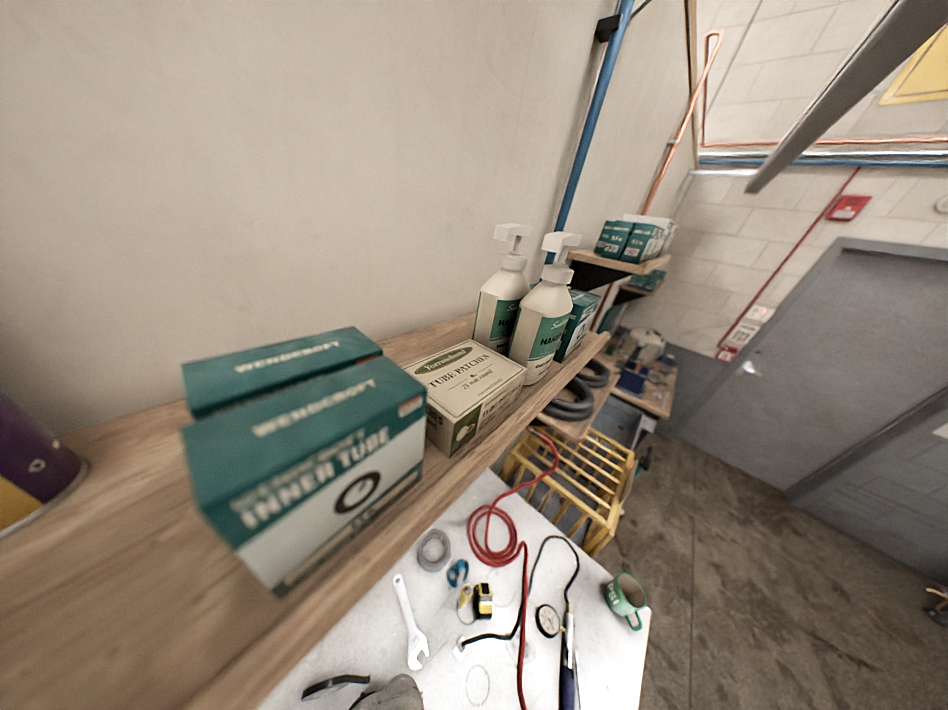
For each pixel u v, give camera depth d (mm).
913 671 1386
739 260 1969
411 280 358
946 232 1413
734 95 1743
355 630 659
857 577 1771
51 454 144
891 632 1524
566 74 407
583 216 717
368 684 590
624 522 1884
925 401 1684
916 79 1338
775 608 1549
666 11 555
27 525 136
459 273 428
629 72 552
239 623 116
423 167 296
